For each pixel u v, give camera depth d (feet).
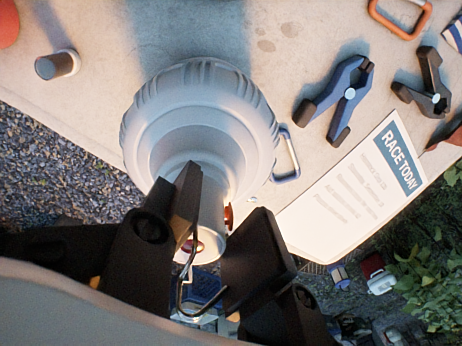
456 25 0.654
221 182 0.380
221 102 0.409
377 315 11.292
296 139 0.925
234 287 0.250
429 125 0.935
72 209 4.164
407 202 1.254
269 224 0.281
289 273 0.210
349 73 0.717
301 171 1.020
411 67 0.764
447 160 1.087
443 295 3.336
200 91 0.399
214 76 0.417
